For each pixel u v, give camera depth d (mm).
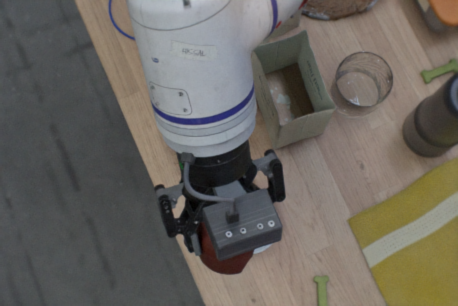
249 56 666
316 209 1124
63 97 2053
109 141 2028
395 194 1127
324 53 1171
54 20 2097
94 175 2010
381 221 1114
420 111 1052
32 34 2090
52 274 1959
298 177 1133
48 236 1979
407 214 1116
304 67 1099
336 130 1147
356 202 1125
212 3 591
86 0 1192
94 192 2001
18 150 2025
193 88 637
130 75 1167
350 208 1123
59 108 2047
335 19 1179
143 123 1152
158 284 1952
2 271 1962
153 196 1997
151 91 669
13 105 2050
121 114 2042
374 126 1148
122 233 1979
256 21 647
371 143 1143
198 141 678
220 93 647
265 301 1098
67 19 2097
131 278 1955
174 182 1134
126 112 1156
